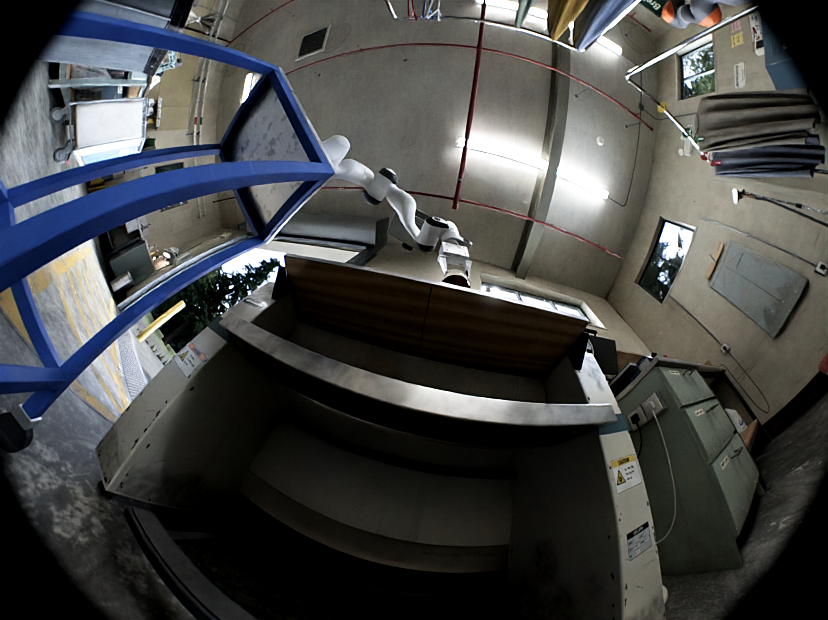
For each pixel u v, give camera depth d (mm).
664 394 285
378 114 1914
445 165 2193
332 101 1819
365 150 2242
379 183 855
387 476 510
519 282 2374
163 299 193
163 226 1724
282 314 603
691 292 738
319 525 322
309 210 2897
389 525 348
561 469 313
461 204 2434
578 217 2054
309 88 1663
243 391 422
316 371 304
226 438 316
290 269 569
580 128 1362
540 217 1995
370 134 2099
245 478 363
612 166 1452
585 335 455
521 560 168
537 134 1644
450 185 2327
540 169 1887
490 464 565
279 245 2696
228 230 3333
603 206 1822
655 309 1334
